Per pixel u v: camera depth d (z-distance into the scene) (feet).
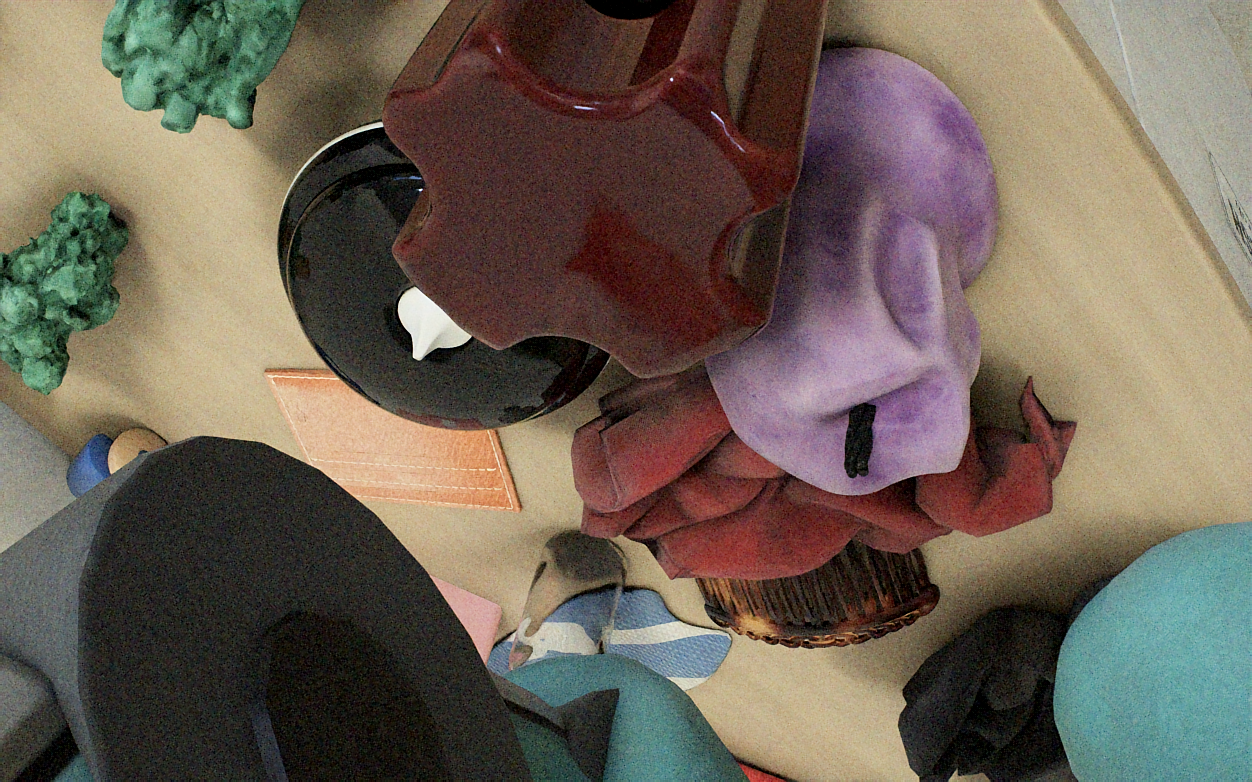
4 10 1.283
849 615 1.734
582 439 1.470
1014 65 1.116
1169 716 0.247
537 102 0.673
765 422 1.010
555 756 0.167
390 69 1.265
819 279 0.970
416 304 1.212
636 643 1.950
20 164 1.468
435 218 0.751
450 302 0.800
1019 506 1.272
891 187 1.071
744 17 0.719
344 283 1.221
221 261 1.529
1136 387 1.375
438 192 0.734
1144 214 1.202
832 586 1.767
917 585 1.701
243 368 1.677
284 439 1.776
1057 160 1.182
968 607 1.744
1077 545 1.599
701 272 0.740
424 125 0.699
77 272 1.400
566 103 0.673
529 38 0.678
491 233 0.749
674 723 0.191
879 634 1.763
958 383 0.984
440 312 1.208
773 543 1.462
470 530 1.843
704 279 0.743
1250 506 1.476
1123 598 0.274
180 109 1.104
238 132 1.366
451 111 0.689
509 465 1.710
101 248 1.461
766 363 0.973
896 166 1.091
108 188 1.471
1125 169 1.169
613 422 1.454
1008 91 1.138
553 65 0.682
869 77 1.105
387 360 1.277
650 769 0.180
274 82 1.304
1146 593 0.270
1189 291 1.258
